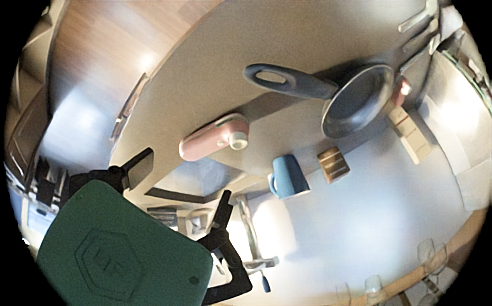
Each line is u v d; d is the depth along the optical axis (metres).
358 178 0.490
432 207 0.223
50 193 0.668
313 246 0.482
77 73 0.510
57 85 0.416
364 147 0.515
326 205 0.528
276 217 0.631
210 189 0.647
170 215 0.582
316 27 0.133
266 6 0.108
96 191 0.053
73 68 0.454
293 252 0.514
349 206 0.470
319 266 0.424
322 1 0.102
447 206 0.160
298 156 0.429
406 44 0.137
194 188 0.634
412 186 0.325
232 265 0.077
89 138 1.041
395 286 0.169
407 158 0.374
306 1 0.103
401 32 0.115
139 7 0.444
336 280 0.350
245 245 0.651
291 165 0.362
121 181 0.087
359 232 0.401
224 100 0.203
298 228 0.553
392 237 0.303
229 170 0.623
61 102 0.549
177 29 0.679
